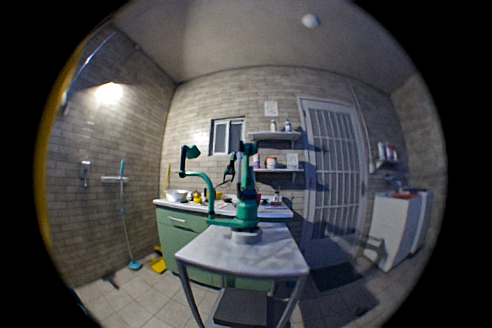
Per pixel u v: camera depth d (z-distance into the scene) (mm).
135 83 830
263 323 315
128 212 954
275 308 554
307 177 1122
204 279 785
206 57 1114
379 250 592
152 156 1348
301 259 302
